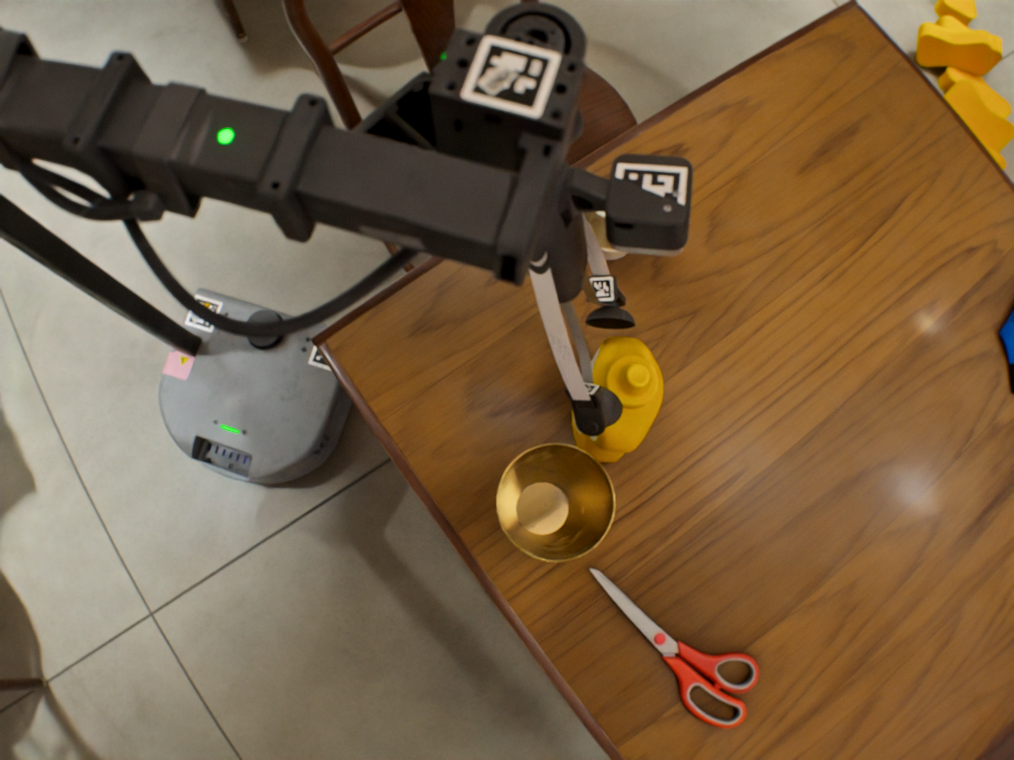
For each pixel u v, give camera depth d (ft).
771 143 2.596
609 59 5.420
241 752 4.415
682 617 2.268
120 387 4.884
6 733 4.369
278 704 4.488
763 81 2.650
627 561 2.302
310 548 4.693
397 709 4.497
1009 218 2.562
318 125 0.895
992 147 5.149
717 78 2.647
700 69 5.418
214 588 4.629
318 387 4.366
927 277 2.503
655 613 2.270
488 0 5.521
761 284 2.486
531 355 2.428
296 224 0.944
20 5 5.572
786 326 2.458
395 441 2.369
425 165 0.902
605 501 1.905
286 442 4.300
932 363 2.439
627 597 2.265
